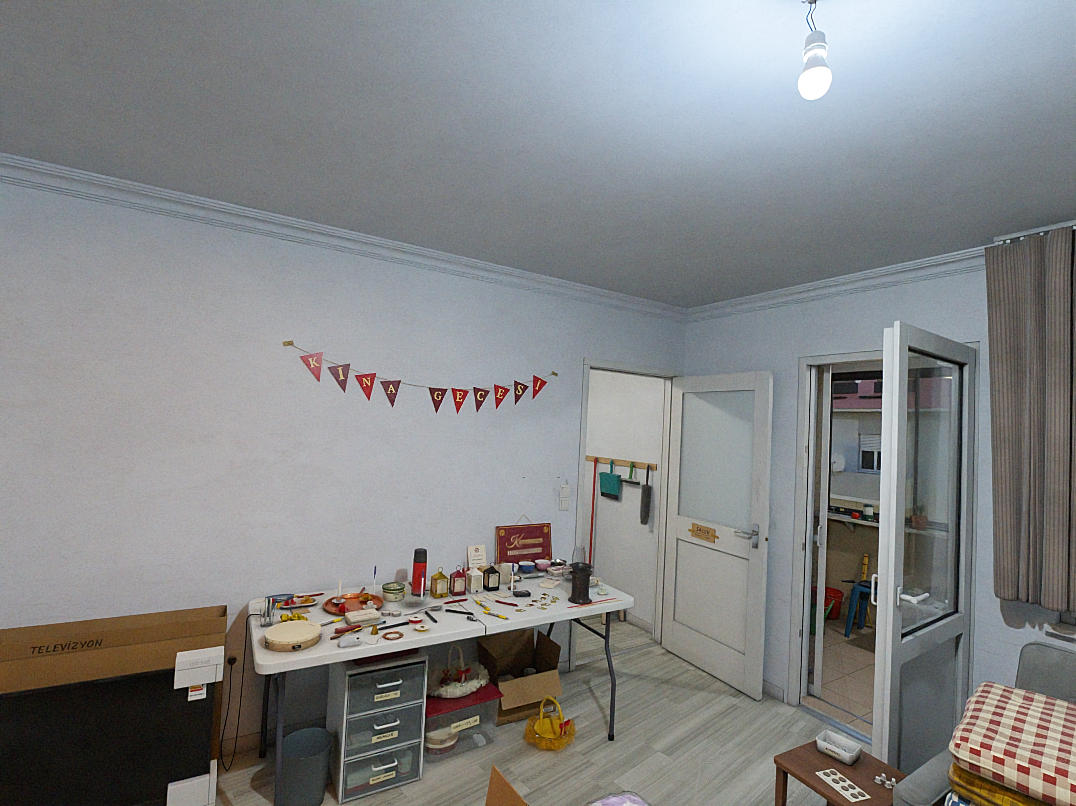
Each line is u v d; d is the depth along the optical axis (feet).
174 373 7.546
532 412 10.786
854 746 6.257
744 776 7.968
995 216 6.713
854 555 15.499
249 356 8.064
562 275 10.501
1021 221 6.809
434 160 6.087
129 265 7.274
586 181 6.420
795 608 10.255
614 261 9.449
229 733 7.853
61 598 6.844
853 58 4.076
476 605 8.197
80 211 6.989
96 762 6.119
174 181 6.966
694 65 4.269
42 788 5.853
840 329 9.854
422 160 6.100
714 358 12.383
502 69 4.446
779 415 10.831
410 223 8.105
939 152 5.320
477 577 8.828
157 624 7.337
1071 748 4.359
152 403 7.403
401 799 7.124
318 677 8.540
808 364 10.398
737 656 10.742
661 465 13.270
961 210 6.605
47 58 4.527
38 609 6.718
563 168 6.124
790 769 5.927
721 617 11.221
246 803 6.868
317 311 8.597
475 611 7.934
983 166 5.529
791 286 10.403
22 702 5.779
